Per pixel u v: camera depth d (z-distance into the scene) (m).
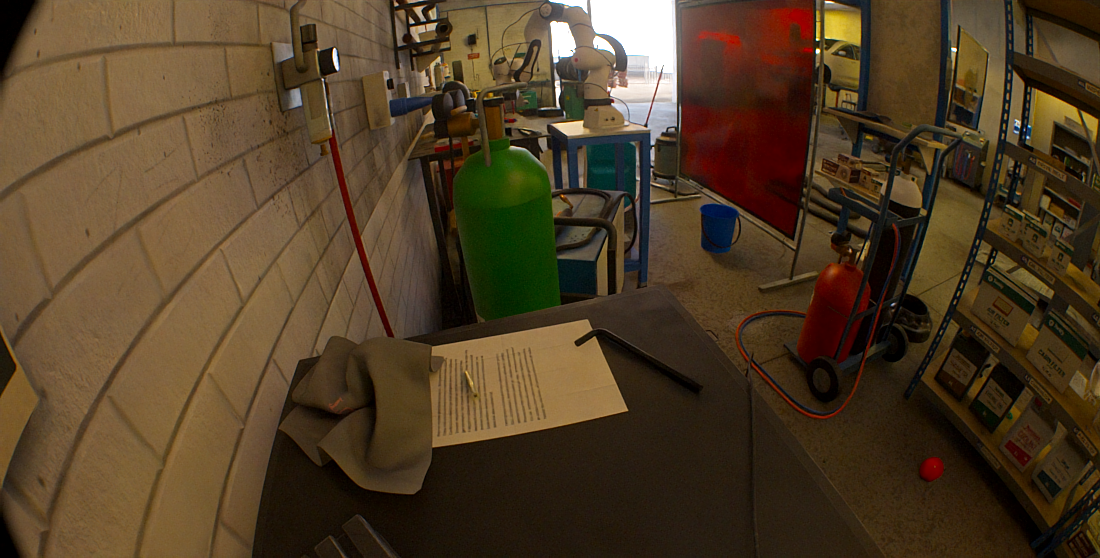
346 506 0.225
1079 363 0.496
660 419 0.294
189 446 0.189
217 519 0.188
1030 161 0.603
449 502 0.237
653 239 2.784
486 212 0.698
